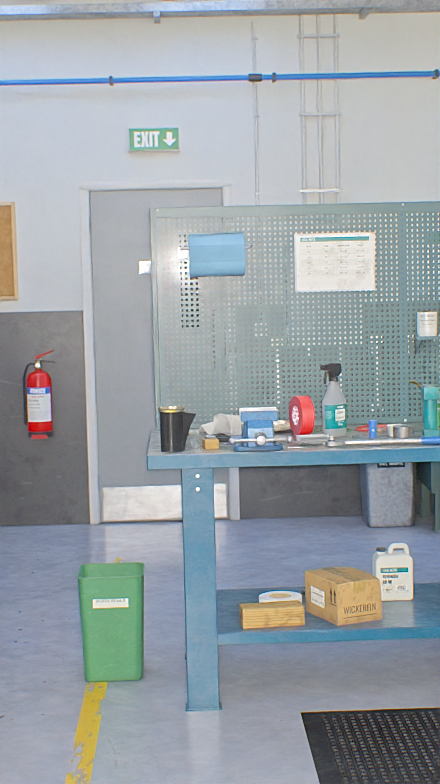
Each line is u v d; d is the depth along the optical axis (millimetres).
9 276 8141
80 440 8258
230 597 5276
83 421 8248
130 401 8248
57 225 8135
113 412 8251
